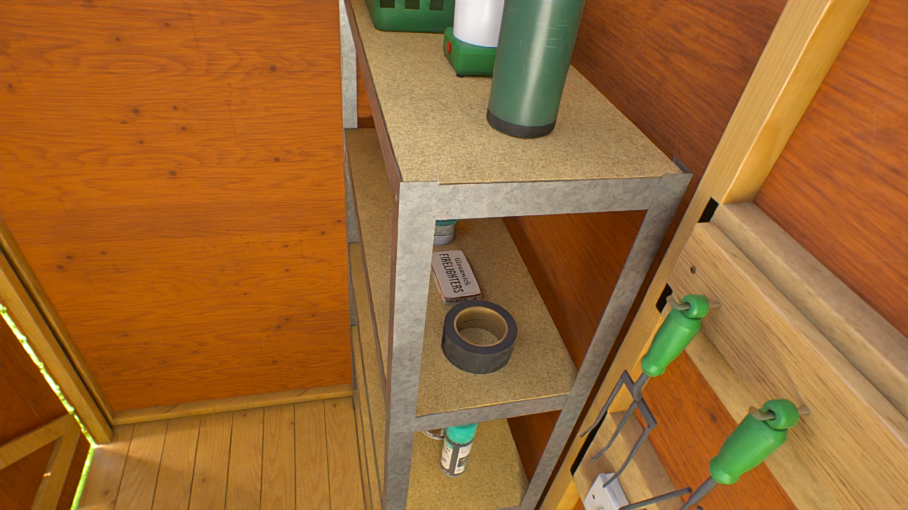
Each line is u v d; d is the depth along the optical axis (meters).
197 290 1.631
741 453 0.407
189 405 1.965
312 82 1.288
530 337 0.844
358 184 1.126
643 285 0.693
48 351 1.515
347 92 1.256
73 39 1.107
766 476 0.512
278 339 1.862
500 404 0.740
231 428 1.958
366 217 1.039
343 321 1.879
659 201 0.541
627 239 0.722
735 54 0.513
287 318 1.804
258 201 1.473
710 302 0.475
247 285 1.665
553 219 0.949
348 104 1.276
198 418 1.971
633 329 0.656
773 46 0.426
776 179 0.477
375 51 0.700
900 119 0.372
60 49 1.113
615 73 0.719
